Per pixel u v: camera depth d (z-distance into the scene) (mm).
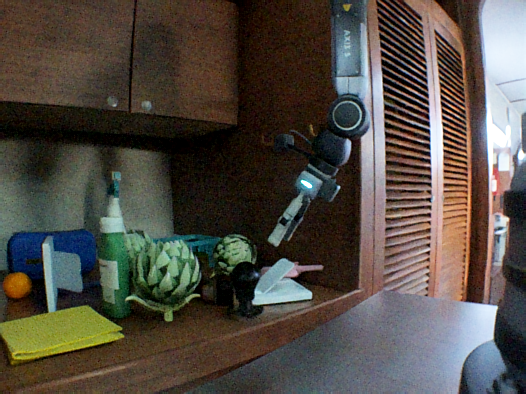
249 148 928
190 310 584
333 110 446
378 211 688
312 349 349
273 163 854
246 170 941
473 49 1109
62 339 407
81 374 309
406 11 793
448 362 295
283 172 828
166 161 1325
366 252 664
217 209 1063
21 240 687
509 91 2682
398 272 777
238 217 978
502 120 3290
